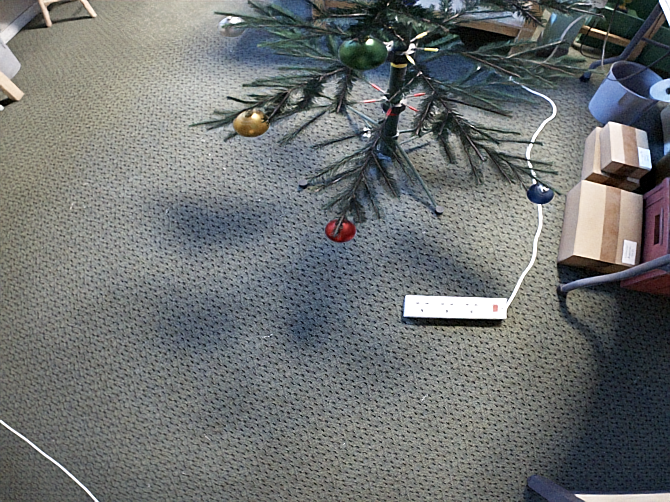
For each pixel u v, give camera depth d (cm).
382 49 51.0
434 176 131.9
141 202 129.3
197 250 124.1
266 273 121.9
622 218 115.2
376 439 106.6
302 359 114.1
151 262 122.8
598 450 103.4
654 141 138.4
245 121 71.2
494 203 129.1
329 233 90.1
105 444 103.6
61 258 123.0
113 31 159.4
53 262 122.5
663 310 117.6
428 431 107.3
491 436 106.4
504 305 114.9
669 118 137.0
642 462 100.9
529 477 101.0
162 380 111.3
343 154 134.4
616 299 119.1
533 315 117.9
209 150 135.2
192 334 115.9
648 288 115.5
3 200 130.3
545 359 113.6
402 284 121.0
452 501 99.5
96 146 136.8
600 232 113.7
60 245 124.5
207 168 133.0
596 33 141.6
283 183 131.1
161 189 130.7
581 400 109.2
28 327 115.1
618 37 140.1
